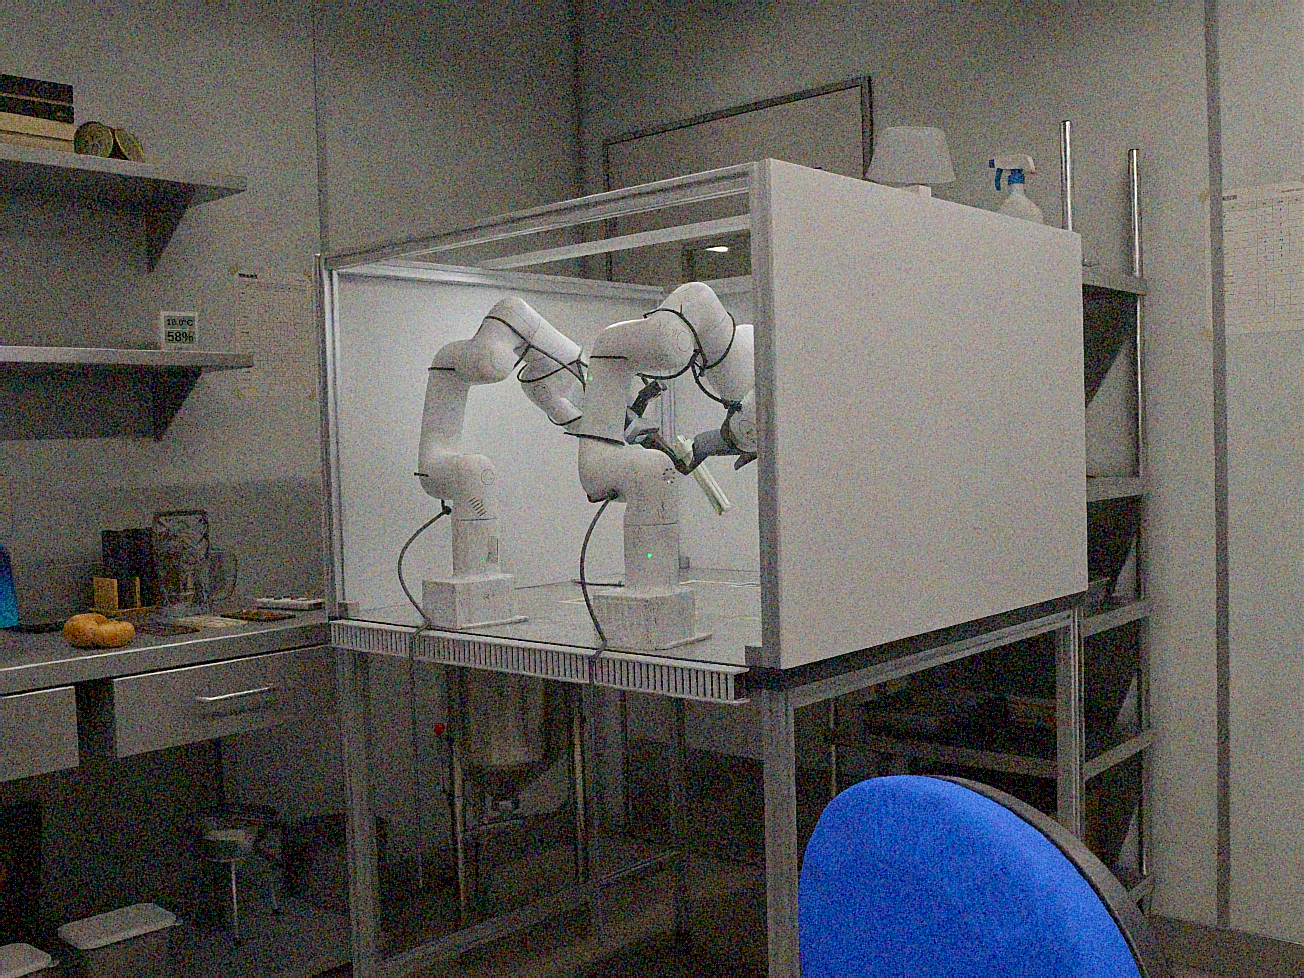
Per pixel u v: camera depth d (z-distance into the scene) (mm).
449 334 2517
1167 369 2717
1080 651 2466
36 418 2616
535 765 2901
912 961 774
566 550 2757
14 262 2580
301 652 2365
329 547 2300
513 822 3016
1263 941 2636
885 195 1813
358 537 2360
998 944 693
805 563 1670
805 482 1669
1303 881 2583
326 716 3151
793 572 1650
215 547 2925
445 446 2233
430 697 3396
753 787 3493
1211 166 2631
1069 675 2324
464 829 2868
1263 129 2562
